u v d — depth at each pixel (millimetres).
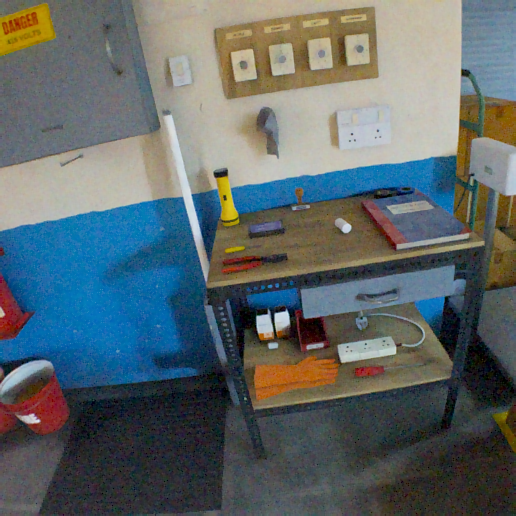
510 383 1336
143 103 1032
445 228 954
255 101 1165
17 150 1061
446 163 1292
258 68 1103
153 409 1566
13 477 1303
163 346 1631
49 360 1650
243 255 1032
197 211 1335
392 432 1310
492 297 1770
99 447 1410
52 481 1279
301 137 1228
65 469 1326
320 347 1349
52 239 1355
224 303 953
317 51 1049
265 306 1551
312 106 1181
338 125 1186
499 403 1326
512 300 1722
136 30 1024
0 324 1338
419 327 1366
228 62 1090
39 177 1238
